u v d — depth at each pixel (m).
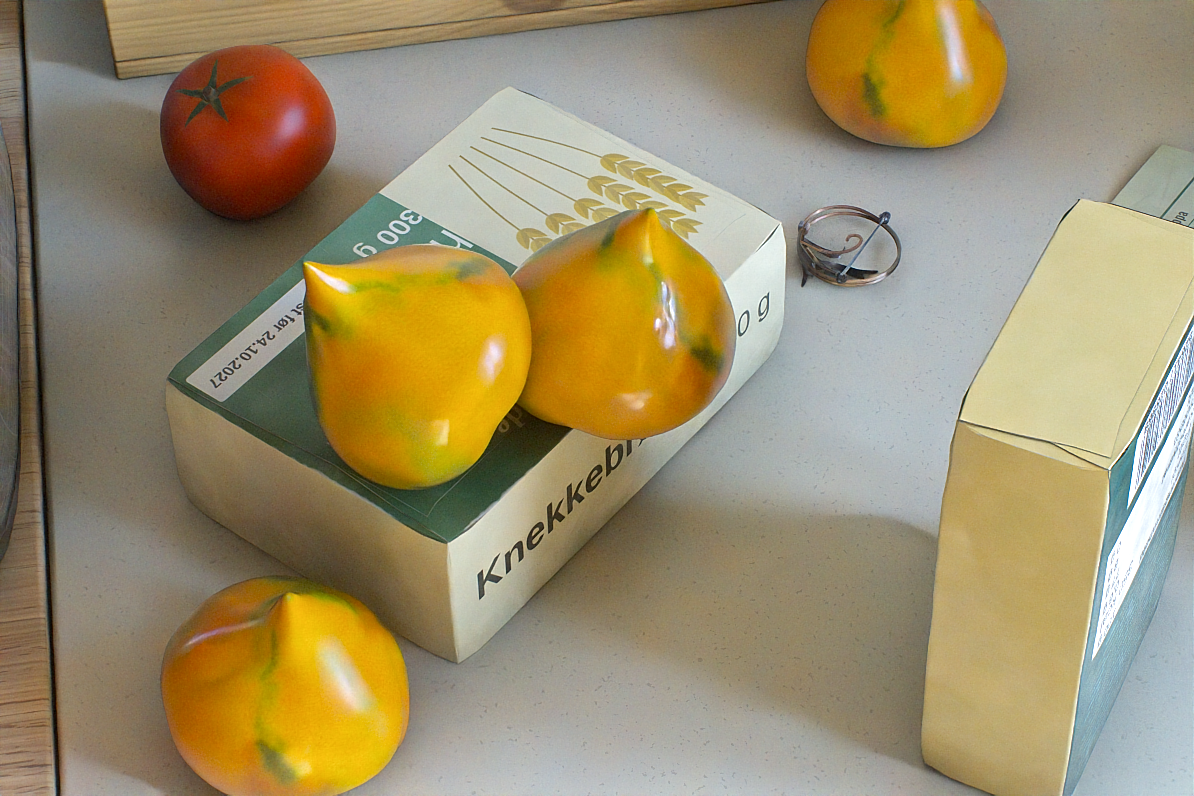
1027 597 0.861
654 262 0.930
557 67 1.177
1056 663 0.876
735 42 1.185
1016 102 1.157
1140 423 0.826
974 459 0.833
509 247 1.019
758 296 1.033
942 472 1.028
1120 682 0.954
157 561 1.007
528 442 0.958
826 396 1.053
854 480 1.026
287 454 0.957
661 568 1.001
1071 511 0.829
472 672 0.972
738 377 1.049
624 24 1.194
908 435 1.040
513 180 1.042
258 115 1.082
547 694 0.966
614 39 1.188
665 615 0.987
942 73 1.112
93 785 0.945
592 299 0.931
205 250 1.110
